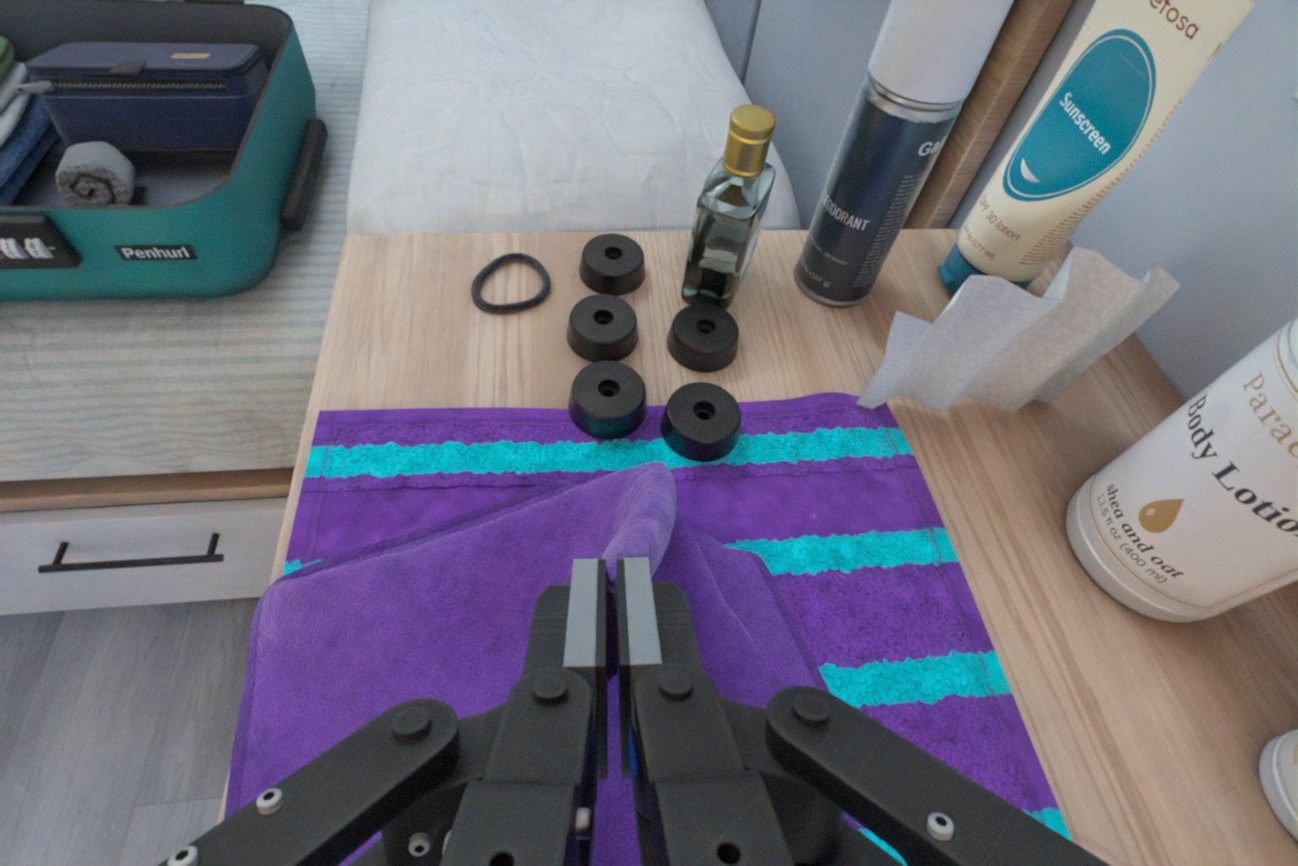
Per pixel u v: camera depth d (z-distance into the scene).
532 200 0.591
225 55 0.691
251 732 0.224
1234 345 0.324
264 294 0.638
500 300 0.356
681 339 0.330
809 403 0.321
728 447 0.299
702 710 0.091
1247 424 0.215
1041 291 0.392
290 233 0.685
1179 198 0.349
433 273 0.364
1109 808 0.236
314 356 0.620
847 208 0.324
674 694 0.093
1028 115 0.455
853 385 0.340
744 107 0.298
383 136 0.624
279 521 0.798
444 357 0.331
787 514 0.290
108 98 0.661
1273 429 0.207
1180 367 0.352
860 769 0.081
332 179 0.739
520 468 0.293
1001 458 0.320
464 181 0.586
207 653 0.996
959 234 0.371
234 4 0.717
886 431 0.319
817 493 0.297
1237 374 0.224
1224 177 0.325
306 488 0.280
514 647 0.238
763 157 0.304
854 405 0.324
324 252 0.676
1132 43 0.283
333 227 0.697
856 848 0.093
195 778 0.904
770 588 0.265
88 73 0.645
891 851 0.220
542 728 0.088
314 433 0.295
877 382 0.310
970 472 0.314
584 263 0.359
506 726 0.089
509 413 0.309
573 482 0.291
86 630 1.002
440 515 0.277
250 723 0.226
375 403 0.312
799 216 0.719
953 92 0.272
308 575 0.244
